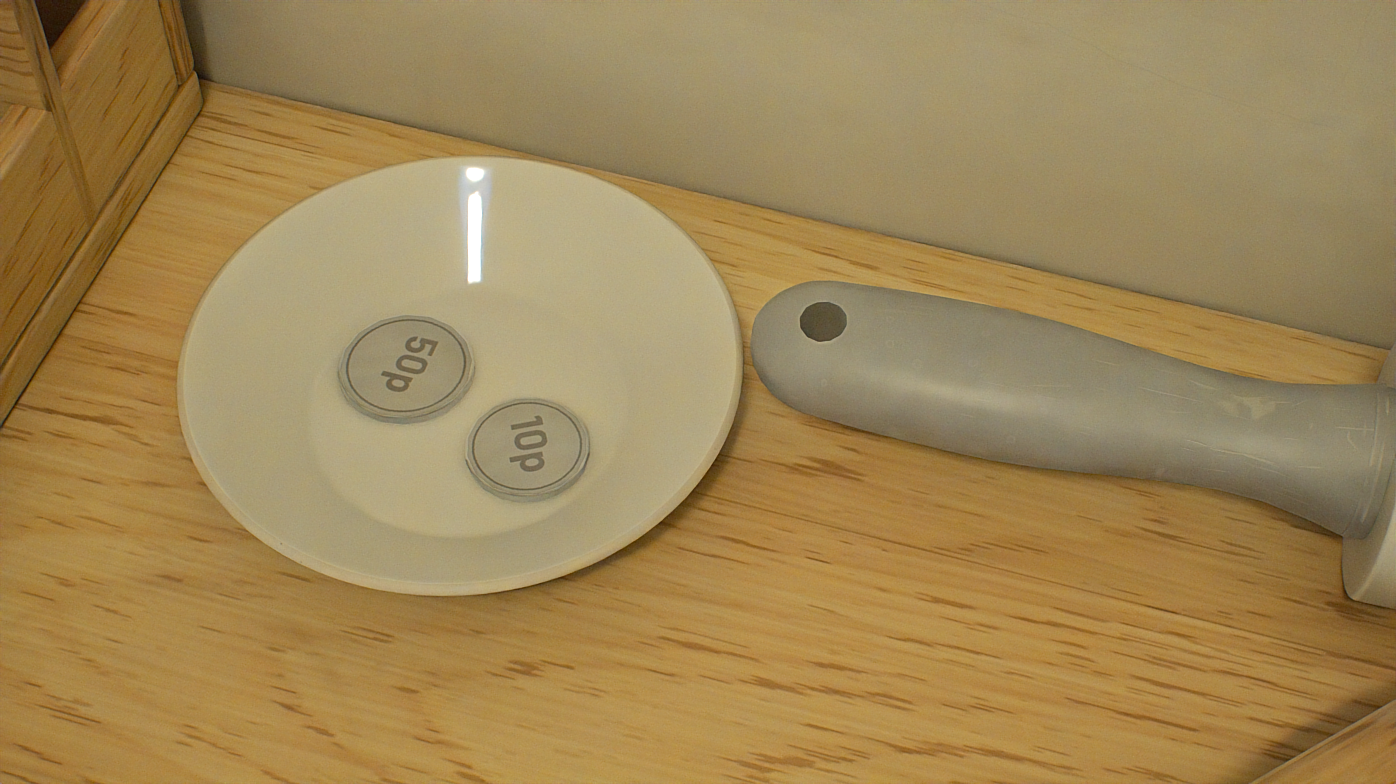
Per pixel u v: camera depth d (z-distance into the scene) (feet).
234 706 1.265
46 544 1.333
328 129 1.567
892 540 1.350
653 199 1.531
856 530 1.354
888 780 1.244
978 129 1.421
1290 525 1.365
